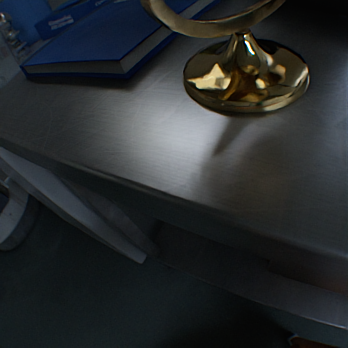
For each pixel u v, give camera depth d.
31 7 0.545
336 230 0.078
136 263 1.025
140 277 0.983
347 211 0.081
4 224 1.089
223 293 0.859
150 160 0.123
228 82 0.129
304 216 0.086
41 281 1.081
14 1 0.496
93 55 0.182
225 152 0.114
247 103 0.120
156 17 0.089
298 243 0.082
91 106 0.170
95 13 0.297
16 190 1.167
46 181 0.477
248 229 0.093
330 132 0.103
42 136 0.168
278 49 0.138
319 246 0.078
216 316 0.814
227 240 0.117
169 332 0.820
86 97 0.181
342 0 0.151
